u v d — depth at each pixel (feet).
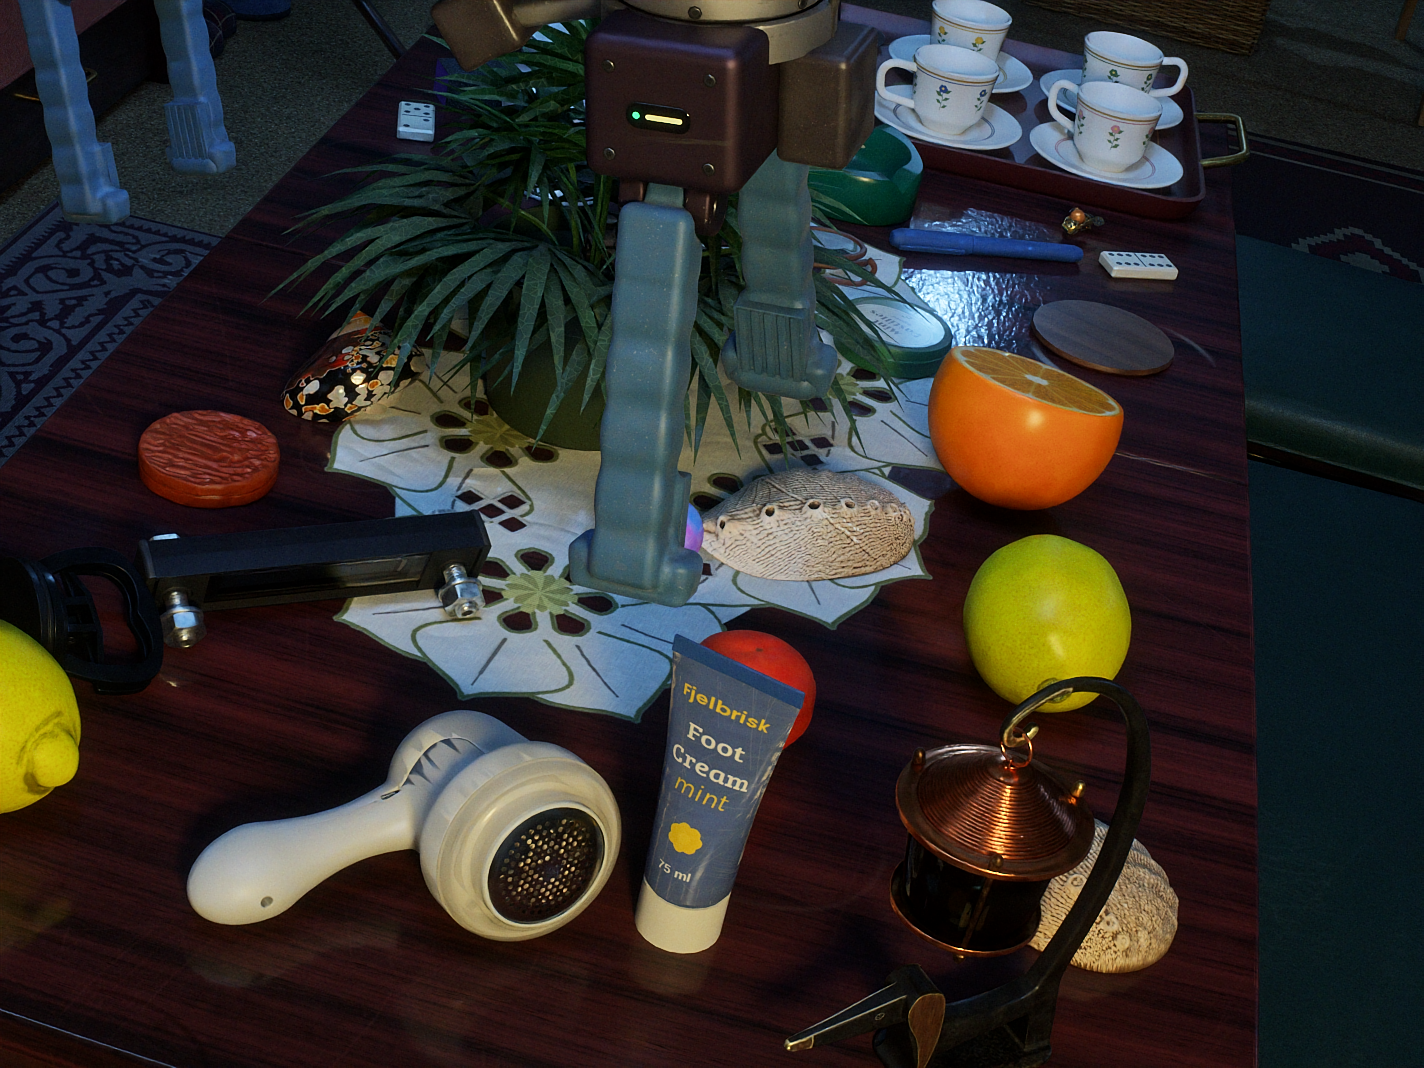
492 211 4.521
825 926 2.765
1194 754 3.170
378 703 3.064
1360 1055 3.429
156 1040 2.461
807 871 2.855
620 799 2.944
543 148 3.504
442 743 2.715
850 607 3.408
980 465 3.589
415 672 3.137
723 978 2.662
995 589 3.160
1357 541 4.919
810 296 2.514
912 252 4.602
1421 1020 3.520
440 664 3.157
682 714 2.602
